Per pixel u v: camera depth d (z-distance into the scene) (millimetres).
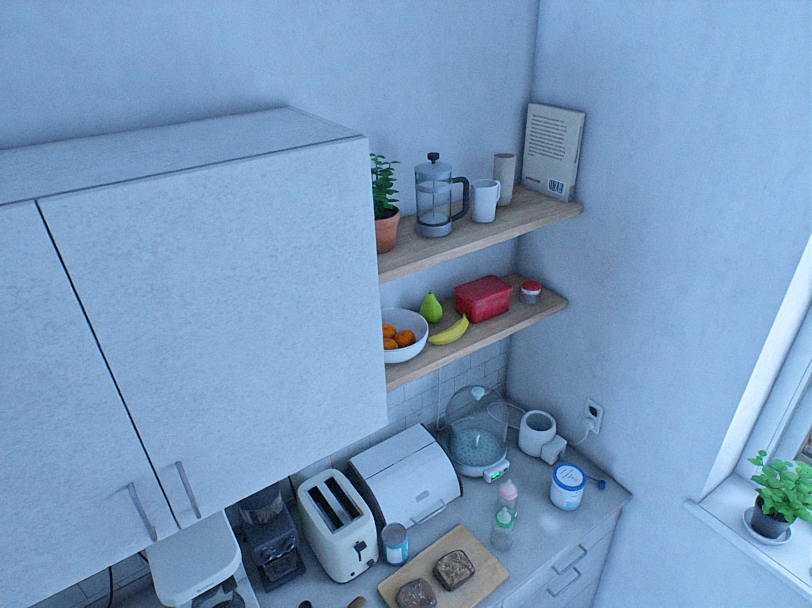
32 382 748
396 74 1247
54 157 832
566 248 1597
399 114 1299
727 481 1552
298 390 1041
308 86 1140
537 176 1555
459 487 1698
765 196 1083
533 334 1863
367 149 892
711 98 1110
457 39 1299
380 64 1212
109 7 888
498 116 1484
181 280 807
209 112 1049
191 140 896
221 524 1267
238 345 916
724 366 1283
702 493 1474
